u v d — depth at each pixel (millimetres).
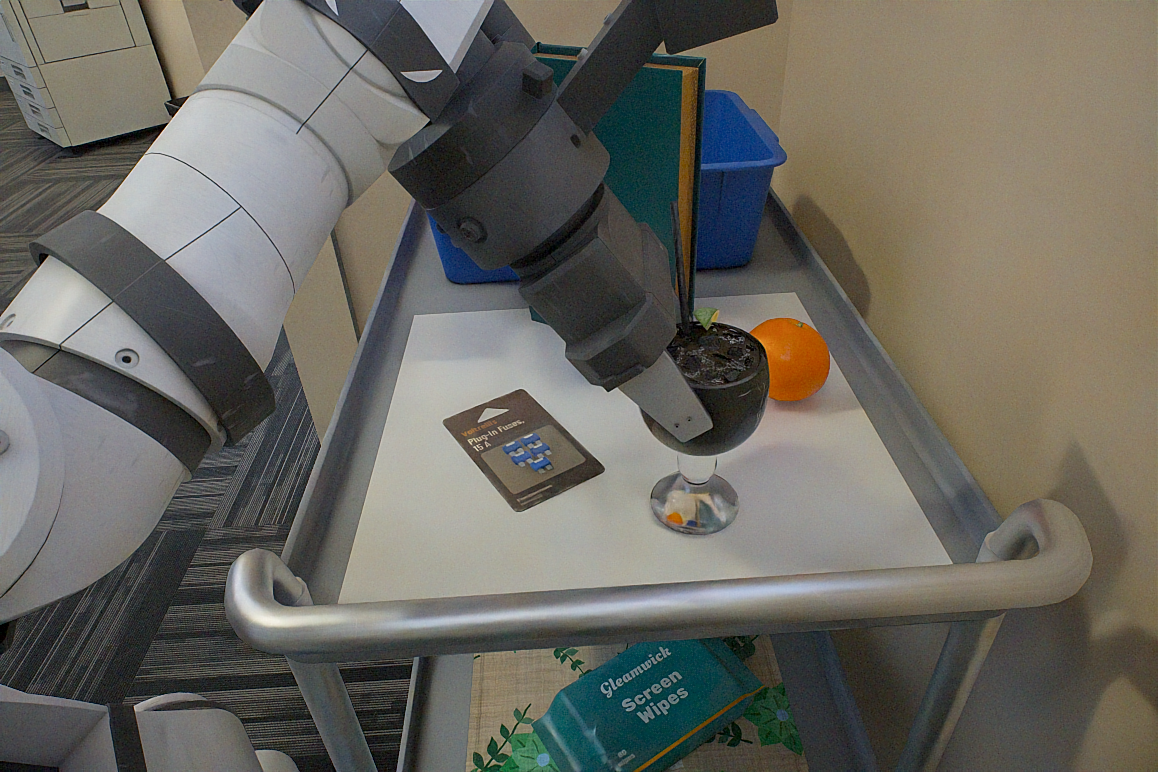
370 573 473
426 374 653
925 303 686
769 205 914
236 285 236
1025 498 550
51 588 188
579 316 375
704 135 947
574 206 348
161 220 229
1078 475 491
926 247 677
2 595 169
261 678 1379
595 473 538
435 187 340
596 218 368
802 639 824
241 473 1850
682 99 539
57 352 206
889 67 729
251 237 244
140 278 216
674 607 341
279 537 1668
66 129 3916
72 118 3918
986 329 588
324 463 537
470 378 645
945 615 443
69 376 204
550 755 705
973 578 345
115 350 208
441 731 755
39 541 169
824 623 442
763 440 561
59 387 193
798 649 814
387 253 1269
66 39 3777
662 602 342
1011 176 543
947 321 648
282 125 259
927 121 661
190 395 221
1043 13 497
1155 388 421
